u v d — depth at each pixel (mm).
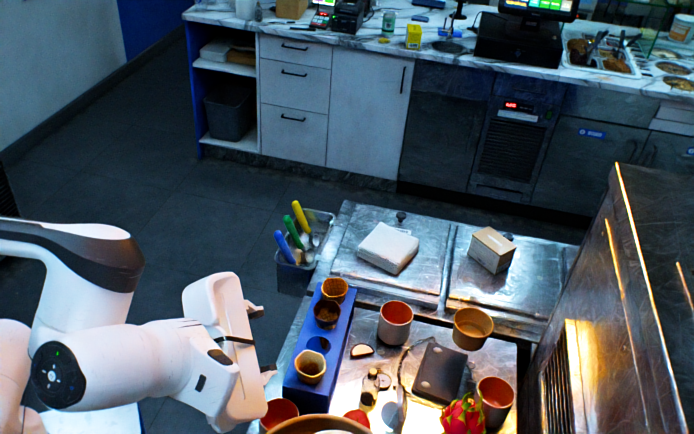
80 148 3576
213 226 3079
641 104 2751
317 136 3278
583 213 3174
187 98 4206
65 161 3452
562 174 3064
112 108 4004
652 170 1043
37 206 3098
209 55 3231
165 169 3466
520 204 3309
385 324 1349
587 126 2876
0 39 3139
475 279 1551
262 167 3564
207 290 740
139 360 601
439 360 1345
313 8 3204
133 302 2612
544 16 2677
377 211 1758
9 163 3376
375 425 1214
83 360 559
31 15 3325
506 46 2779
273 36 2980
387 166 3288
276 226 3120
